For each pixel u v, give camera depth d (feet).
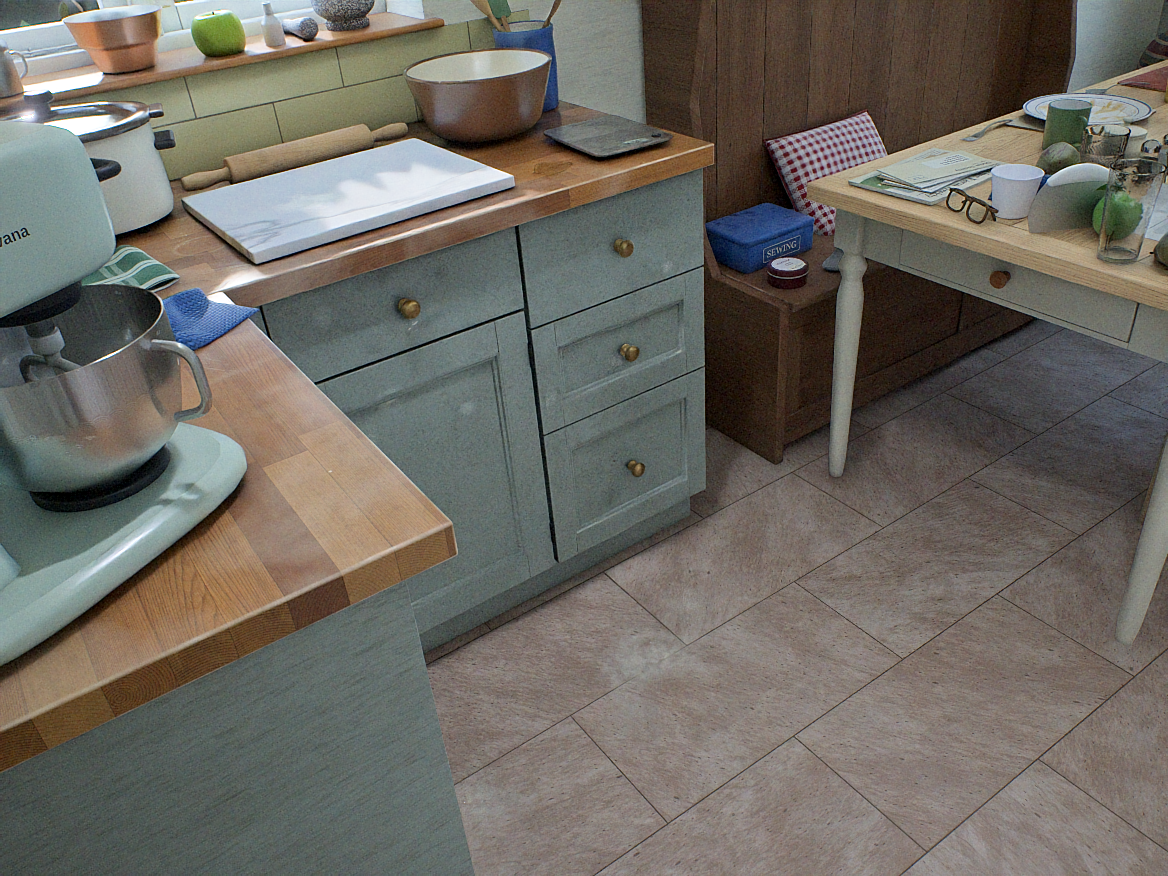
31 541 2.678
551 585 7.004
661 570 7.084
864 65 8.808
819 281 7.632
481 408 5.737
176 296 4.156
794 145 8.435
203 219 5.152
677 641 6.466
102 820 2.573
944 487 7.661
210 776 2.722
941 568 6.870
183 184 5.540
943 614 6.486
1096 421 8.276
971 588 6.675
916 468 7.904
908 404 8.739
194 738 2.635
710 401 8.533
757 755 5.641
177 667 2.465
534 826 5.356
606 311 5.952
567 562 7.000
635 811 5.387
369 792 3.125
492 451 5.925
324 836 3.089
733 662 6.268
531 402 5.905
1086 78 11.331
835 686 6.033
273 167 5.746
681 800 5.424
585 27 7.227
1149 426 8.151
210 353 3.869
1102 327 5.462
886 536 7.213
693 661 6.302
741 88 8.078
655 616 6.684
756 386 7.903
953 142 7.099
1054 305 5.662
